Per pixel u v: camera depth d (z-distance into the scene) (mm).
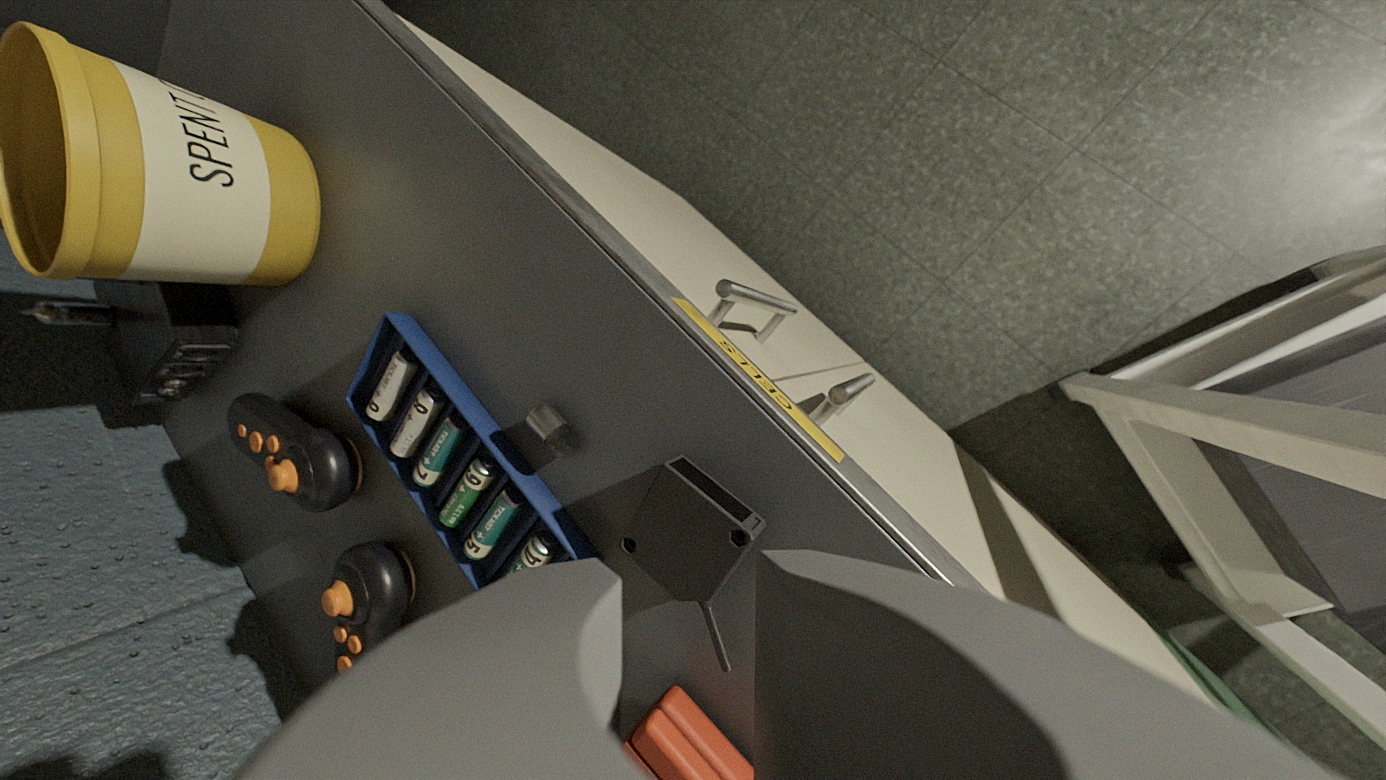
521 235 255
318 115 322
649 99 1206
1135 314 838
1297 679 789
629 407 234
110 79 246
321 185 327
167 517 424
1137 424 679
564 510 255
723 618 222
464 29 1452
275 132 318
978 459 961
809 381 443
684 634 232
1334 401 527
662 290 232
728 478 215
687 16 1145
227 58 365
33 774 290
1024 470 928
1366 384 516
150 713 336
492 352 271
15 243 276
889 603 58
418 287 294
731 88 1113
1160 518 847
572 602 61
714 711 228
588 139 766
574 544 242
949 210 946
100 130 236
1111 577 884
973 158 921
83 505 395
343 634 308
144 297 370
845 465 207
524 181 251
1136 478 856
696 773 198
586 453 248
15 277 491
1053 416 901
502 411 272
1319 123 727
